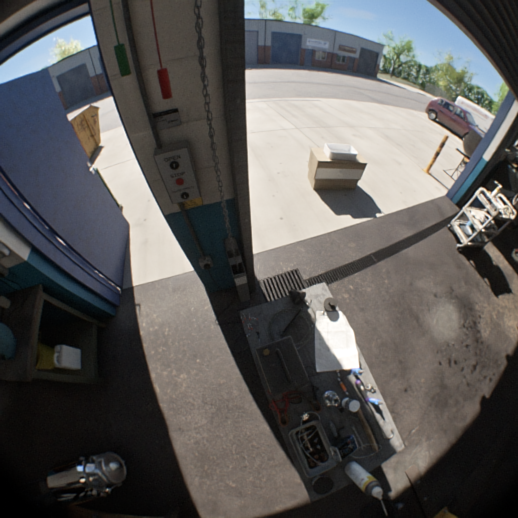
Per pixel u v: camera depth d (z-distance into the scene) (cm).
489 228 184.9
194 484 72.1
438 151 311.8
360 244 224.4
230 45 40.6
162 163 65.1
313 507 61.7
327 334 85.1
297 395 67.6
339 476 42.2
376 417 57.6
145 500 52.0
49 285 89.5
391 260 210.6
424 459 73.8
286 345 67.5
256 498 68.6
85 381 89.7
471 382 110.0
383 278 195.6
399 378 129.0
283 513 59.1
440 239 234.1
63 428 70.8
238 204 92.1
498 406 81.0
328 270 201.7
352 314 171.3
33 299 72.8
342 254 214.8
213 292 182.2
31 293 74.8
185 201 91.1
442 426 90.2
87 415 88.7
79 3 19.6
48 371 89.6
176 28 37.0
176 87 52.1
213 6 35.1
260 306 93.6
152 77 46.1
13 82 39.9
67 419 78.5
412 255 215.5
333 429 55.8
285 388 57.4
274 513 59.2
